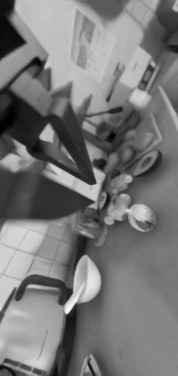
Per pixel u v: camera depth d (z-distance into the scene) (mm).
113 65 932
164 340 123
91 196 504
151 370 122
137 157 359
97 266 308
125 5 688
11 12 51
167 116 327
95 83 1076
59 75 1117
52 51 983
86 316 257
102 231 344
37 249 493
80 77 1075
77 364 218
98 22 778
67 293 353
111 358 165
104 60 922
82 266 315
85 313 265
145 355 132
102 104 1213
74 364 225
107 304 217
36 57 59
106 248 307
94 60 941
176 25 587
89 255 382
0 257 436
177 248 152
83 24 803
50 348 242
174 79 511
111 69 957
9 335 234
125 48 836
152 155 253
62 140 63
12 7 51
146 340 137
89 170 87
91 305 258
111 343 175
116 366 155
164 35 721
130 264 210
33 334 246
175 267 144
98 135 684
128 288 192
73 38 876
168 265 152
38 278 297
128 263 216
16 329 242
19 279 430
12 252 456
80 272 308
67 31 858
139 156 352
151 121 382
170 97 567
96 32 814
